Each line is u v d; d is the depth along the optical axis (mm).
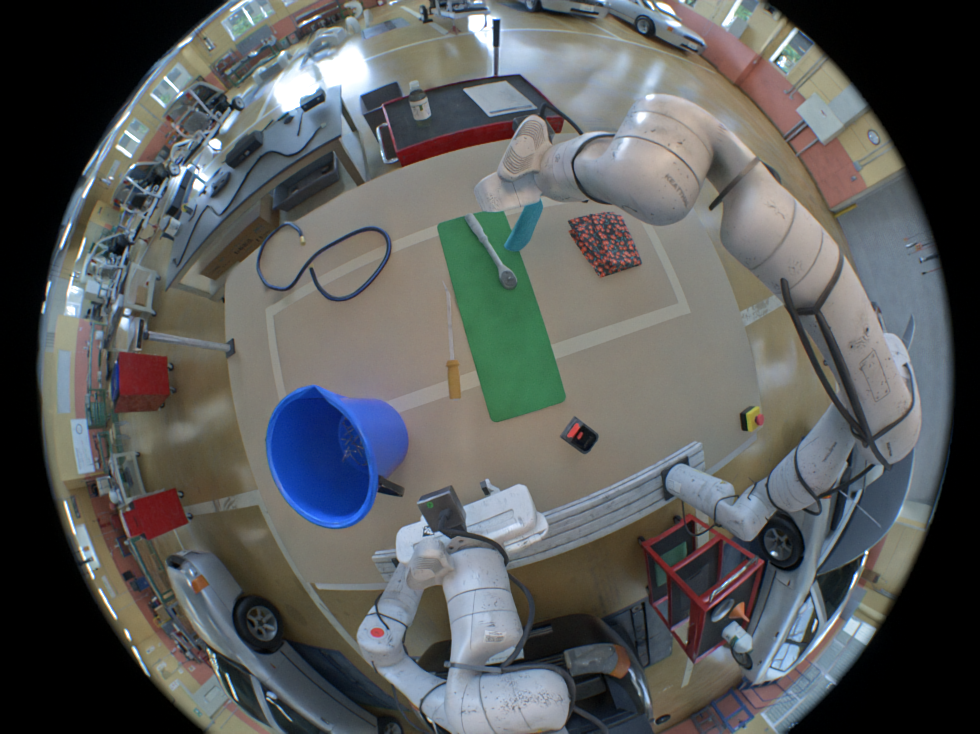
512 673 122
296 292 672
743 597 637
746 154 69
